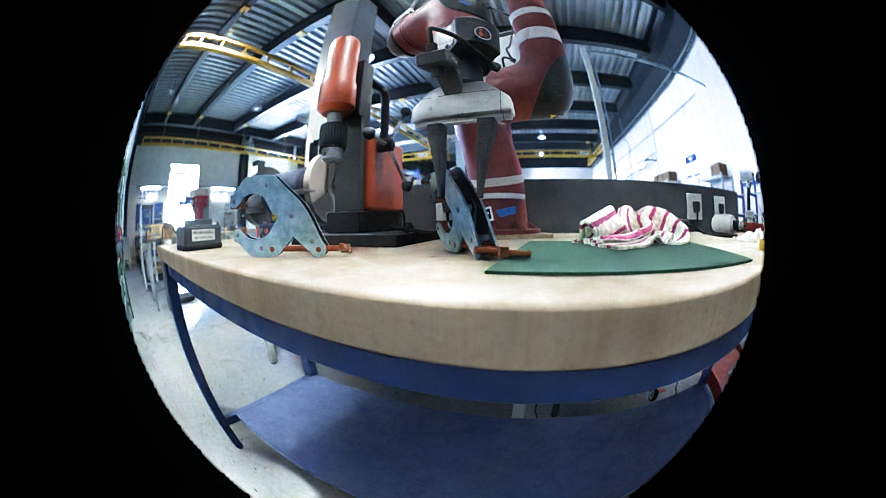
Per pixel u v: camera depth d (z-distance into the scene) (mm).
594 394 150
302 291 182
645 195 683
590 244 368
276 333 249
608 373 147
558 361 127
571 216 774
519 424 788
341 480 472
